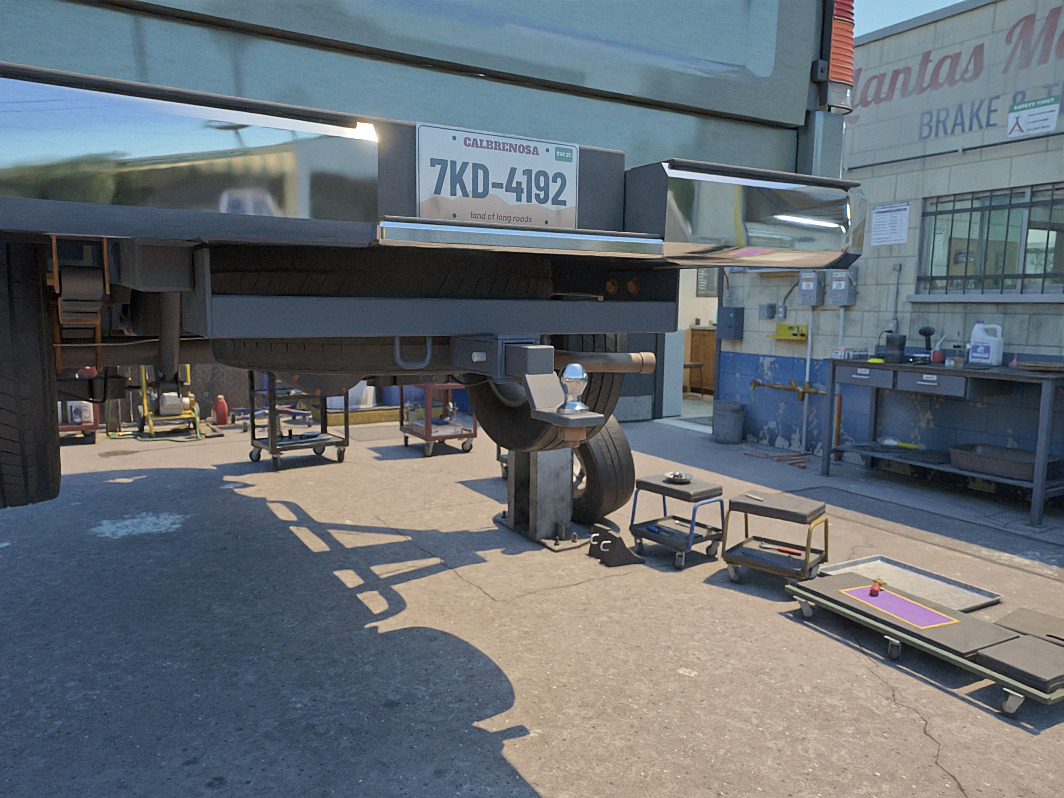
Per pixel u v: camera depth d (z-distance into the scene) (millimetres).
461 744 2286
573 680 2672
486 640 2973
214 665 2759
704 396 10695
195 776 2133
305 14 1145
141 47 1075
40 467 1786
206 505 4837
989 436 5418
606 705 2513
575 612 3248
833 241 1583
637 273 1730
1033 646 2684
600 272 1862
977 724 2454
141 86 936
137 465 5945
